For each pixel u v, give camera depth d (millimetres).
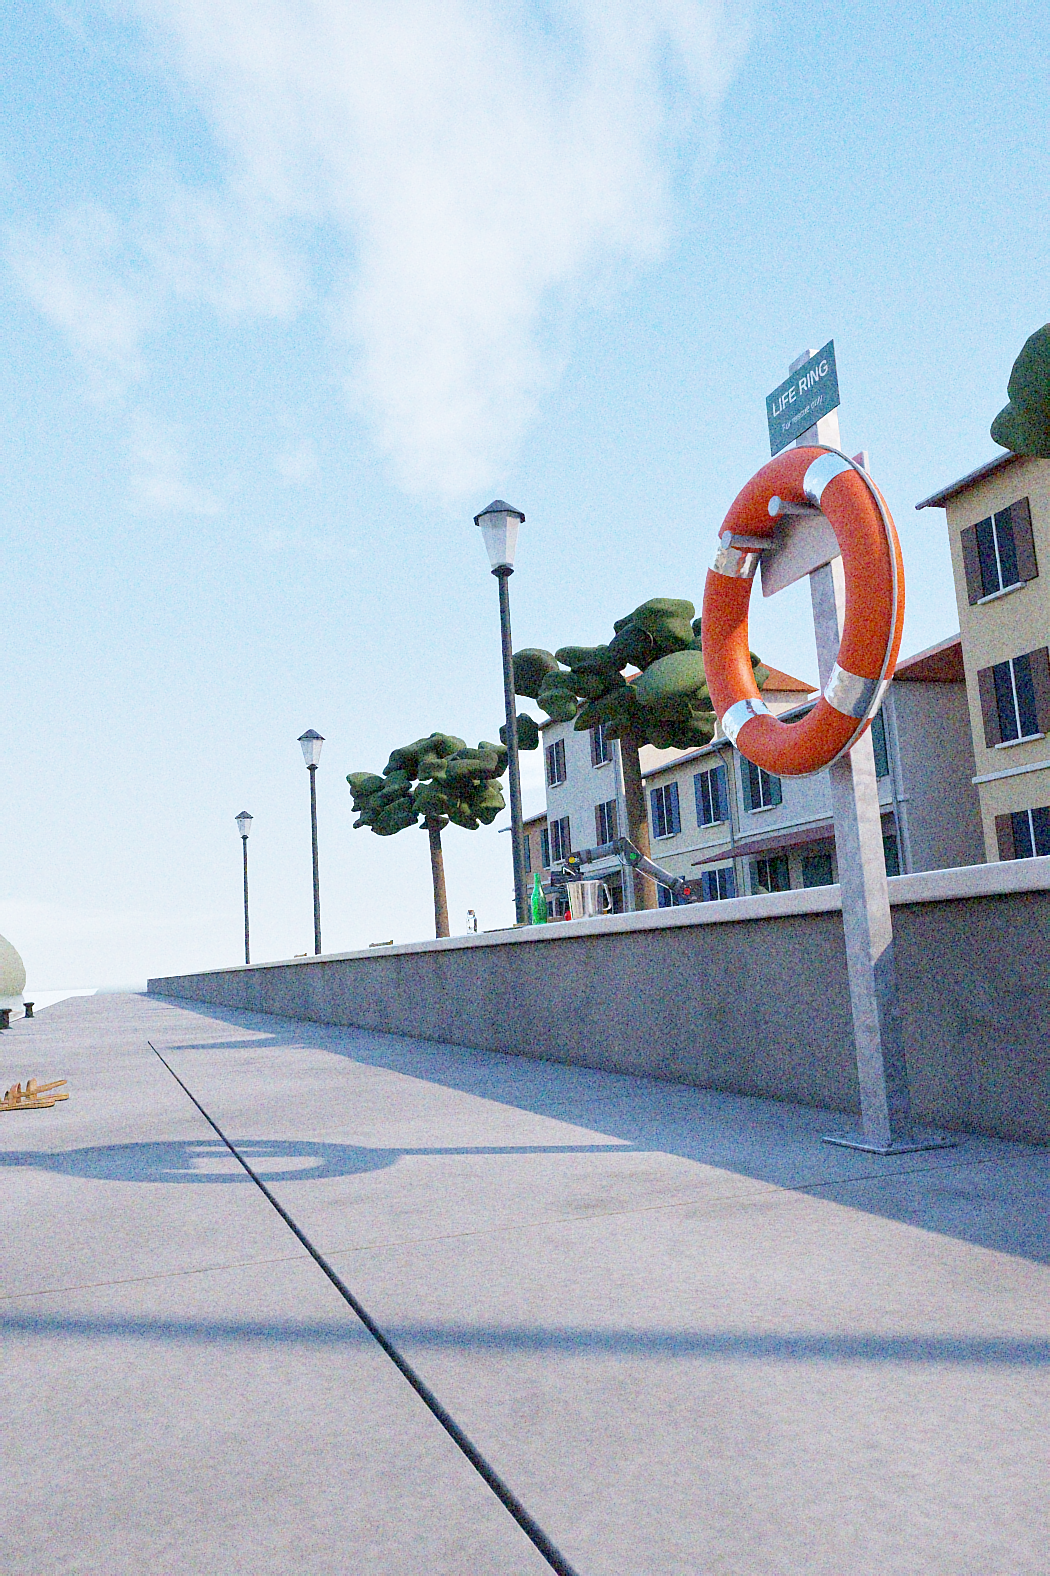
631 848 4899
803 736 2269
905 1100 2256
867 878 2309
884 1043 2261
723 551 2566
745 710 2515
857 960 2319
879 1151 2166
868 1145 2212
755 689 2578
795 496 2335
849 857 2343
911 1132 2249
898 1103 2250
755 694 2560
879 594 2089
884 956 2293
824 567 2420
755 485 2430
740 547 2543
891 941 2303
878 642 2101
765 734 2415
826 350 2404
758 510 2456
